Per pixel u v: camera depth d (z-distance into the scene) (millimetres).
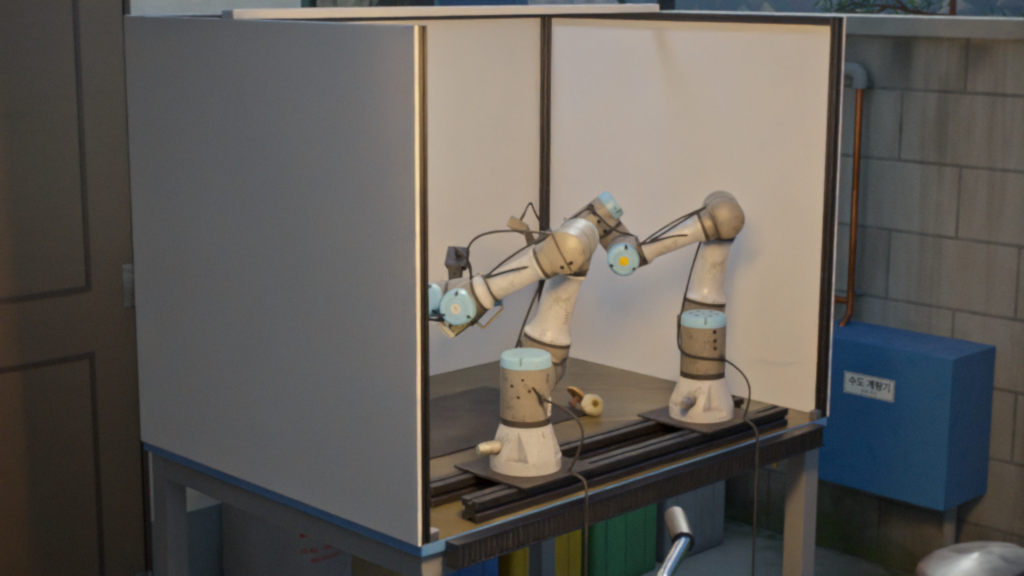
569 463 2866
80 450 3668
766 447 3163
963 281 4417
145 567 3838
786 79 3317
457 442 3147
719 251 3220
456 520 2702
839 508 4813
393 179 2501
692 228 3128
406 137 2466
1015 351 4333
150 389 3110
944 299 4466
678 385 3174
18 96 3440
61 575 3678
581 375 3694
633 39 3601
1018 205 4270
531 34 3760
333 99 2583
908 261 4532
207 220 2890
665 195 3593
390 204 2514
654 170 3607
